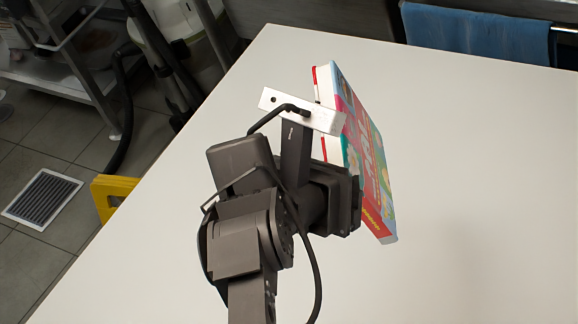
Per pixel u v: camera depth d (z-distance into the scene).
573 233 1.238
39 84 3.221
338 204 0.876
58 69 3.252
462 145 1.418
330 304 1.277
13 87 3.591
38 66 3.307
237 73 1.730
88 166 3.088
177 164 1.593
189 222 1.481
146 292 1.400
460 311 1.205
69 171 3.100
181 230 1.473
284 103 0.779
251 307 0.676
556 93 1.436
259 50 1.761
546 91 1.446
